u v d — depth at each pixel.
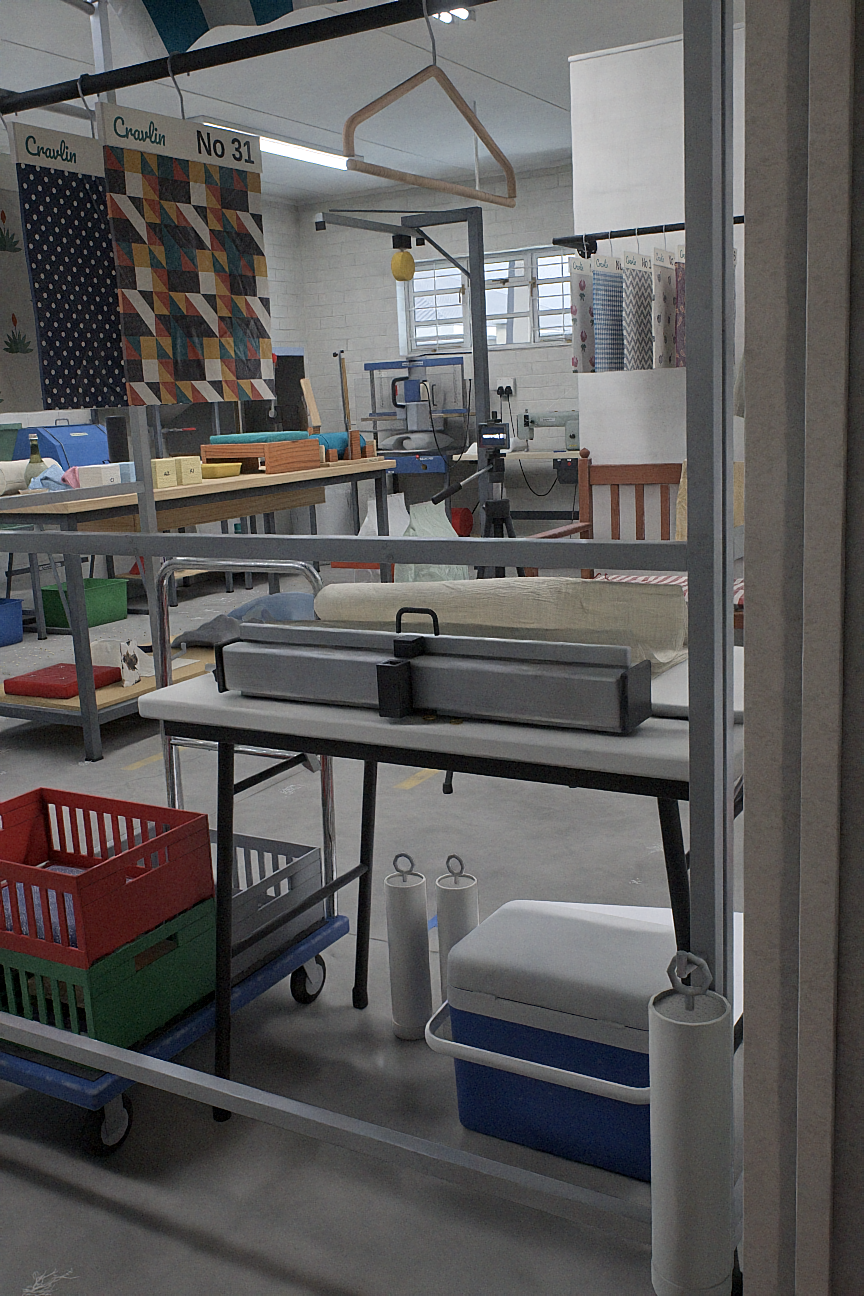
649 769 1.400
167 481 4.401
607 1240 1.680
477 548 1.188
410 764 1.580
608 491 4.602
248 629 1.761
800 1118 0.894
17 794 3.808
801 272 0.788
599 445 4.583
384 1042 2.227
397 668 1.555
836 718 0.822
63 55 5.059
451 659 1.575
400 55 5.313
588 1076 1.738
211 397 1.752
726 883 1.171
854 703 0.826
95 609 6.732
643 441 4.494
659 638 1.860
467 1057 1.834
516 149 7.492
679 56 4.157
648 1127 1.776
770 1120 0.920
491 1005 1.867
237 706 1.710
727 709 1.137
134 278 1.614
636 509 4.504
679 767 1.381
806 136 0.770
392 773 3.826
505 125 6.806
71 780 3.925
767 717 0.859
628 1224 1.257
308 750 1.661
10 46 4.900
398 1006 2.223
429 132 6.886
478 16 4.822
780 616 0.840
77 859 2.239
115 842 2.179
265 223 8.689
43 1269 1.679
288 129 6.630
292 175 7.968
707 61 0.991
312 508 8.356
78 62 5.153
